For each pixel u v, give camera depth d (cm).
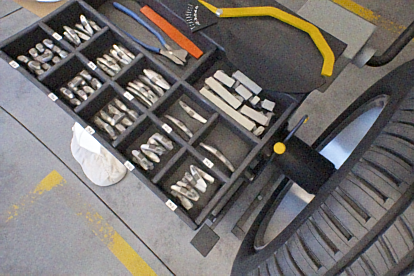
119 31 56.5
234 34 56.3
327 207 31.4
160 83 54.1
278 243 36.4
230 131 53.3
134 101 50.7
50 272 119.4
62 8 58.4
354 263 29.4
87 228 125.1
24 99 148.6
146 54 54.5
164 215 126.9
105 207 128.3
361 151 33.0
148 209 127.9
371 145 32.2
